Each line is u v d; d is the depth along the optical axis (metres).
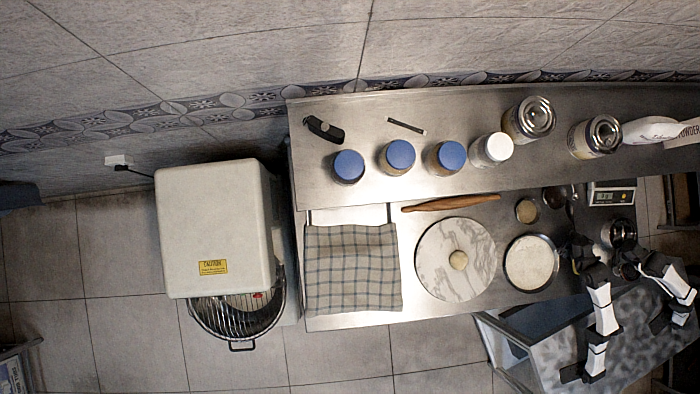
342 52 0.811
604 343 1.389
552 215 1.625
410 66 0.929
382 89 1.094
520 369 2.492
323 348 2.450
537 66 0.975
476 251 1.573
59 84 0.742
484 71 0.999
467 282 1.569
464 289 1.568
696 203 2.436
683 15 0.659
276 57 0.799
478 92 1.085
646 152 1.111
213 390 2.418
